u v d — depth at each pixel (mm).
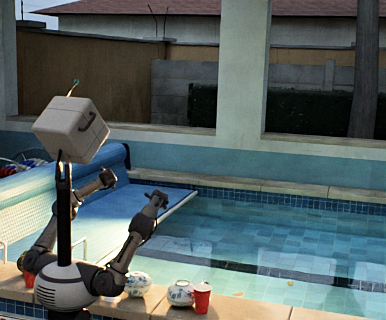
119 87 8501
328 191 4612
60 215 2049
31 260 2200
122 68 8546
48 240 2250
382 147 4633
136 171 5130
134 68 8987
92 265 2094
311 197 4626
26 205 3598
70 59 7027
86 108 1978
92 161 4410
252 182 4834
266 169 4958
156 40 9739
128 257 2045
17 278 2629
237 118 4957
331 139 4793
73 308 2052
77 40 7154
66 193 2037
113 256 3265
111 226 3788
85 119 1980
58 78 6792
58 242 2074
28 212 3602
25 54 6082
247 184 4754
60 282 2030
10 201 3399
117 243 3452
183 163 5180
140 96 9330
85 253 2937
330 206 4592
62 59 6843
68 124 1929
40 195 3762
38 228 3666
